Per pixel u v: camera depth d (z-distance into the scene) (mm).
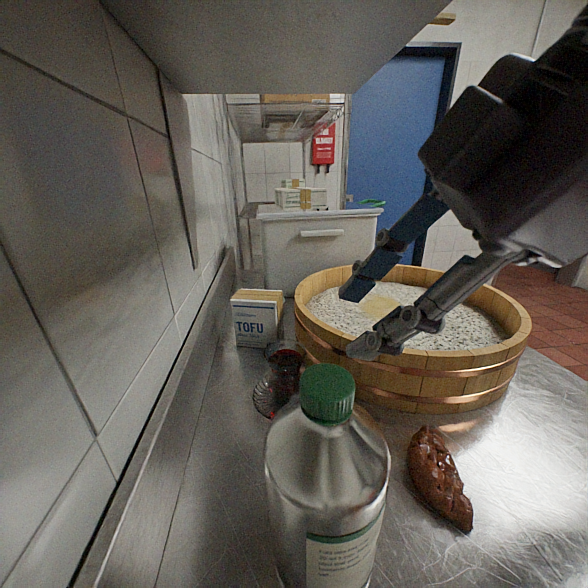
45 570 149
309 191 1137
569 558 233
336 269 688
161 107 392
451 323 494
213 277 691
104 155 236
